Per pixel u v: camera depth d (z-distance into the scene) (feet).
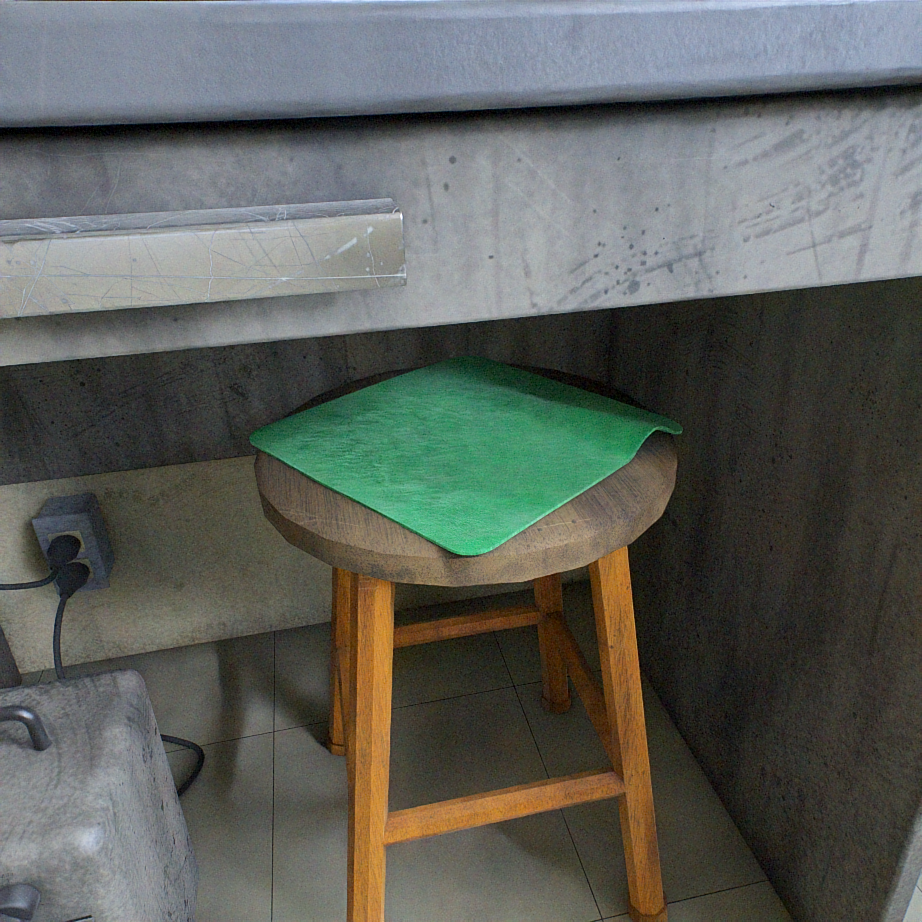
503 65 0.770
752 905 2.415
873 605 1.809
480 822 2.076
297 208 0.824
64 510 2.976
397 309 0.928
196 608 3.465
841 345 1.800
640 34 0.785
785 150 0.943
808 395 1.941
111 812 1.677
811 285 1.038
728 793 2.662
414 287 0.920
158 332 0.881
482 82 0.773
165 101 0.723
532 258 0.935
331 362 2.955
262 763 2.941
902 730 1.774
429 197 0.876
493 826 2.673
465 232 0.903
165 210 0.824
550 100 0.800
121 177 0.802
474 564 1.536
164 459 2.991
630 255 0.961
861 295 1.717
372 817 1.975
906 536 1.677
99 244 0.748
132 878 1.748
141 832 1.852
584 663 2.547
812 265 1.023
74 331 0.861
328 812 2.743
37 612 3.303
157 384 2.851
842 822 2.046
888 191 0.998
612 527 1.614
